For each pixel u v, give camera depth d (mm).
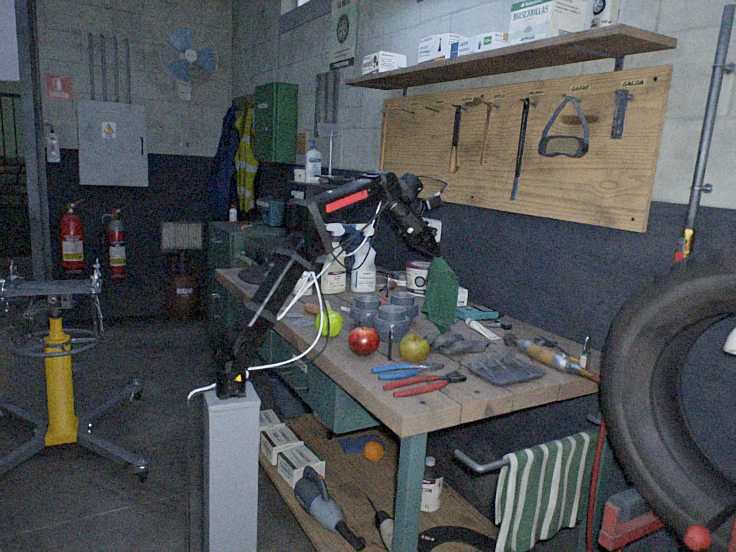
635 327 1010
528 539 1198
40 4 3718
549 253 1667
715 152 1236
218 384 1119
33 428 2481
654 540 1414
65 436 2399
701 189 1214
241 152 3975
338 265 1936
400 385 1176
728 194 1216
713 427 1270
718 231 1238
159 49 3934
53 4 3753
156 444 2547
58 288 2288
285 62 3429
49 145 3863
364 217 2654
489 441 1948
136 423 2727
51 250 4058
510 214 1801
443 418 1097
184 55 4175
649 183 1348
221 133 4488
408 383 1188
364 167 2629
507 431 1866
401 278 2127
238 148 4035
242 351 1102
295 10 3245
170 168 4349
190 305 4334
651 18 1349
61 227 3934
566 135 1486
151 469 2347
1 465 2144
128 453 2278
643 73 1347
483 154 1794
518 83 1706
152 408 2893
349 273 2262
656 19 1341
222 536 1156
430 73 1872
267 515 2097
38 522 1980
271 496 2215
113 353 3617
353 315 1554
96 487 2201
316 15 2999
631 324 1016
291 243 1196
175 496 2183
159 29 4105
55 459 2376
